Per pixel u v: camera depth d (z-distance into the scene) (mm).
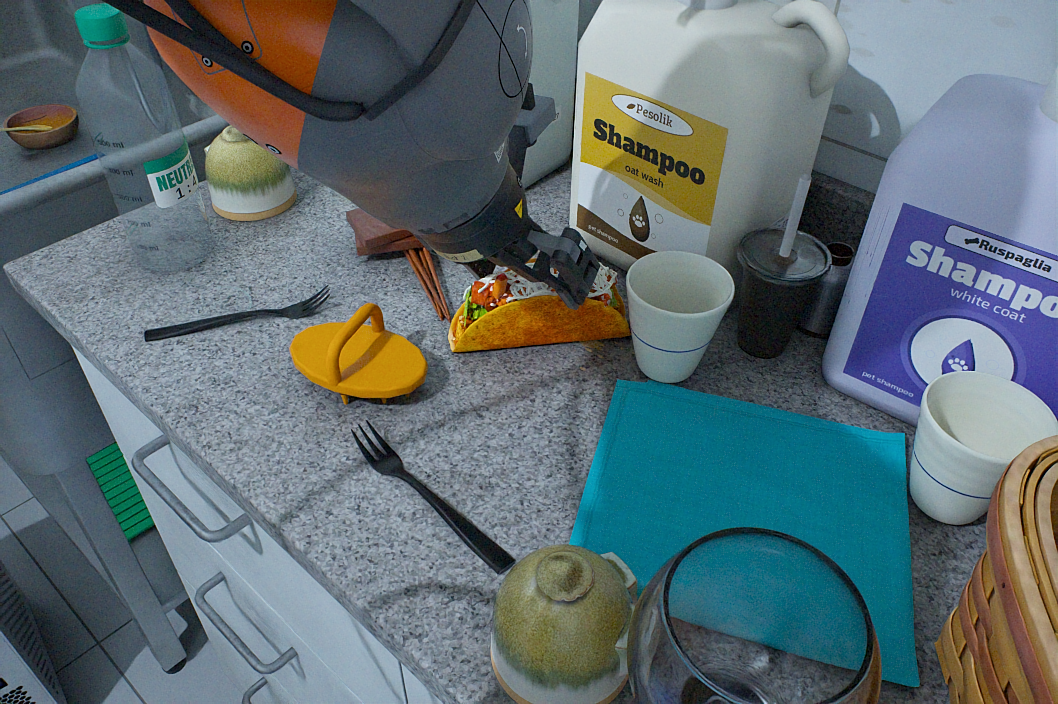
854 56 710
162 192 713
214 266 776
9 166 1571
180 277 763
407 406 645
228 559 839
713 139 629
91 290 747
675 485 584
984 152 503
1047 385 546
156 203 717
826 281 676
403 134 375
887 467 599
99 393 872
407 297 745
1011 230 510
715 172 642
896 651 493
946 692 481
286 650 867
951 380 553
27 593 1537
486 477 594
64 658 1444
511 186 528
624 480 587
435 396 653
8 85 1825
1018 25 617
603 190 738
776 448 612
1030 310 527
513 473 597
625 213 733
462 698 475
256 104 366
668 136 658
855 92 725
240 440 617
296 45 346
